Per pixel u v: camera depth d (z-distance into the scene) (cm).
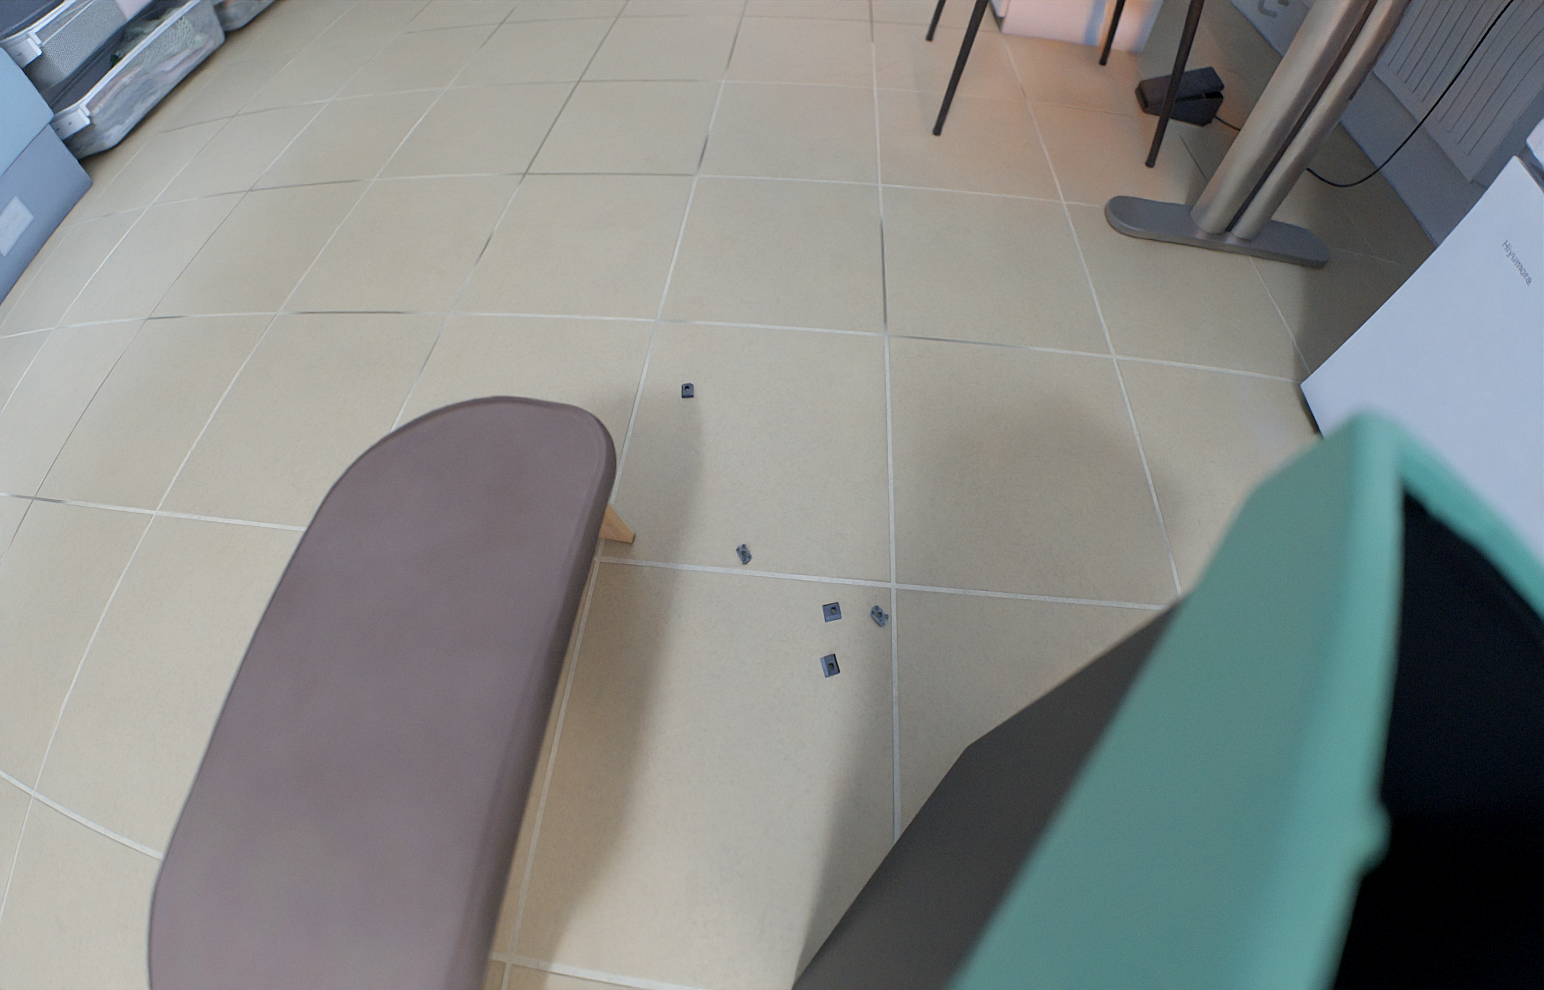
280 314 73.8
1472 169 68.0
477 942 25.0
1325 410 59.6
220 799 25.2
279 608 30.2
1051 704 28.6
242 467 61.0
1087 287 73.7
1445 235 81.2
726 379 65.9
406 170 90.4
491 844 26.7
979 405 63.8
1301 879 6.4
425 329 71.0
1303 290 75.0
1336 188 89.9
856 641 51.0
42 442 64.5
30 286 85.2
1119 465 59.9
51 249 90.8
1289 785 7.3
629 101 98.9
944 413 63.3
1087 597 52.7
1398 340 49.7
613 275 75.1
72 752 45.0
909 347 68.2
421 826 26.0
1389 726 17.6
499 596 32.2
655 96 99.6
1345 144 99.1
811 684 49.2
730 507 57.7
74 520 57.9
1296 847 6.6
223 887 23.5
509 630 31.4
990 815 23.9
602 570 54.5
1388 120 91.2
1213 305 72.6
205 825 24.6
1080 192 84.7
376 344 69.9
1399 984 15.9
